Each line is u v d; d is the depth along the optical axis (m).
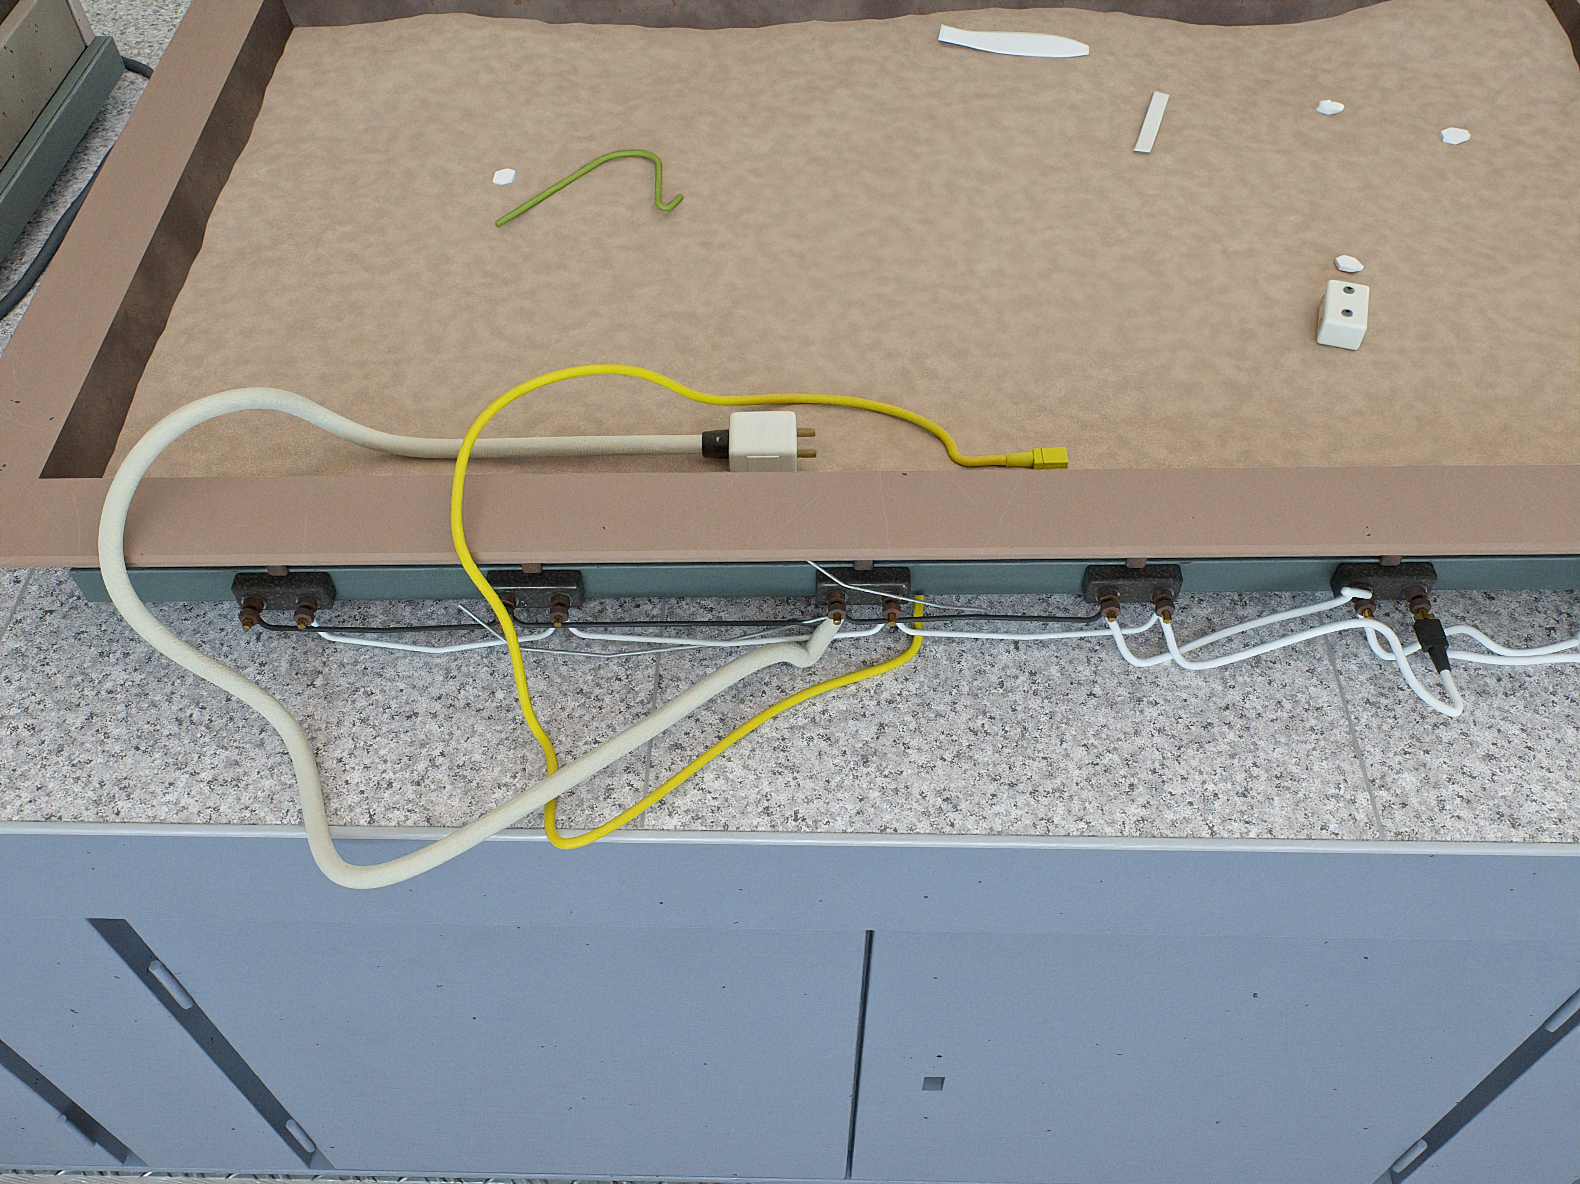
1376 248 0.710
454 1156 0.961
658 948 0.694
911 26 0.848
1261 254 0.707
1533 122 0.781
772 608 0.632
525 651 0.617
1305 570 0.613
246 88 0.790
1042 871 0.571
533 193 0.744
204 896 0.604
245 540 0.550
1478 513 0.555
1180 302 0.684
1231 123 0.784
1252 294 0.687
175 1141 0.948
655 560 0.547
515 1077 0.839
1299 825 0.558
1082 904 0.594
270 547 0.548
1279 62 0.837
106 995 0.754
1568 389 0.644
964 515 0.556
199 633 0.625
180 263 0.698
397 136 0.780
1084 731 0.588
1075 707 0.596
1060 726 0.590
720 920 0.613
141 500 0.565
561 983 0.730
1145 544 0.546
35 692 0.604
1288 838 0.556
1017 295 0.692
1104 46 0.830
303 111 0.799
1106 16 0.852
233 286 0.697
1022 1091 0.840
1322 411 0.634
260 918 0.620
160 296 0.677
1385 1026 0.752
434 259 0.709
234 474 0.611
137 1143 0.953
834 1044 0.788
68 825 0.562
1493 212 0.730
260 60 0.811
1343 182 0.748
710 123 0.787
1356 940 0.671
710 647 0.618
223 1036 0.846
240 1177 1.013
